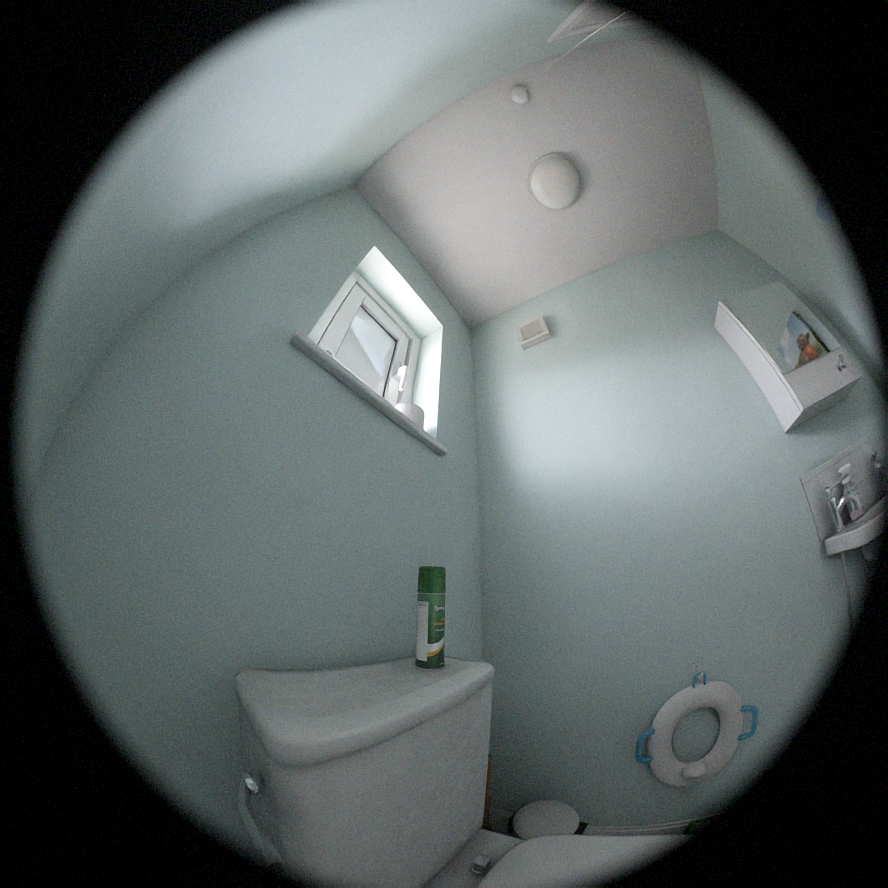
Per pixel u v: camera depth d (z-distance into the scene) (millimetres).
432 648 353
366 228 796
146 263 120
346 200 715
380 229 897
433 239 1059
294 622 292
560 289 1215
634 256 970
